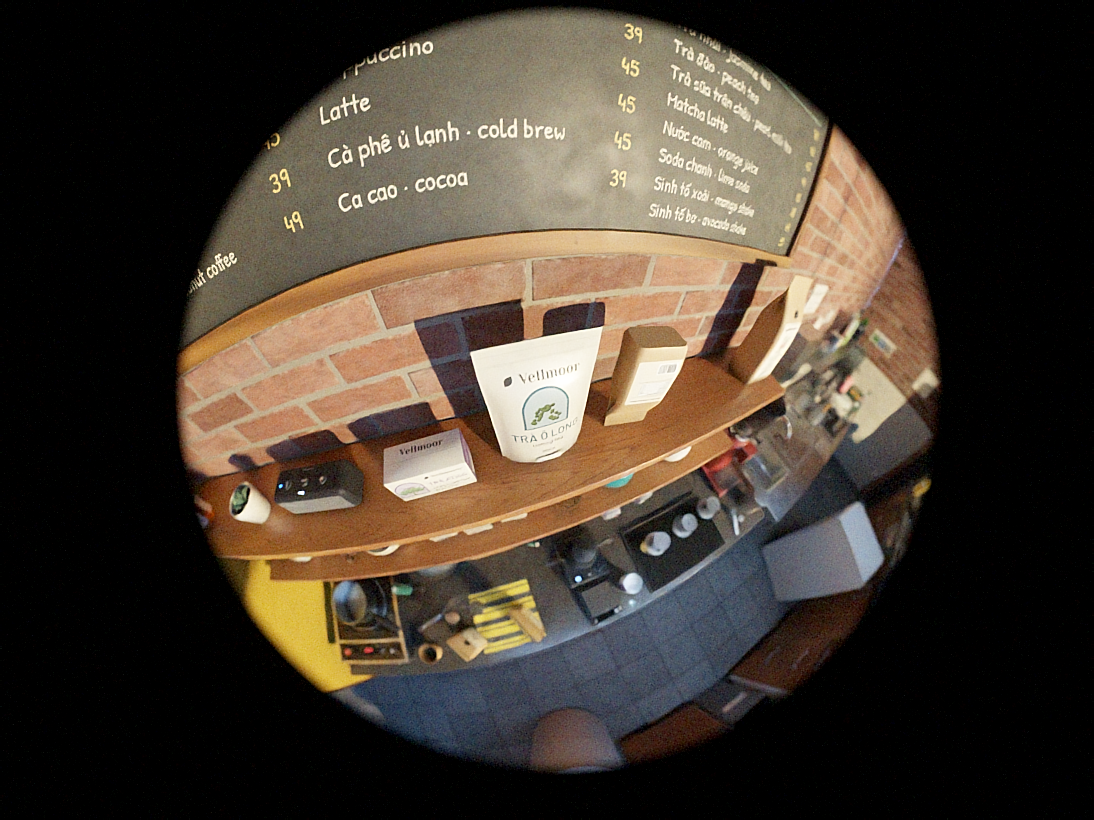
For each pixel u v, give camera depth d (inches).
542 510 26.06
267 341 8.61
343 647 17.76
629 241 12.64
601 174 9.85
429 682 34.65
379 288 10.37
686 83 6.39
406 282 10.79
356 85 3.42
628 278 15.65
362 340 11.85
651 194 11.29
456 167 7.72
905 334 42.99
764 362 20.62
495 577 32.27
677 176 10.71
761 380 23.93
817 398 55.60
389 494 14.22
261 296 6.92
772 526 65.71
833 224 17.42
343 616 19.97
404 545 21.73
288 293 7.38
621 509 40.88
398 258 9.09
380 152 5.95
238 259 5.14
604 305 16.63
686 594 54.39
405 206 8.05
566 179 9.63
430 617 26.52
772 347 19.09
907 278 36.09
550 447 15.49
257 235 5.18
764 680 23.56
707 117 7.98
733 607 49.39
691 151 9.60
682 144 9.22
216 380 7.49
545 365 12.03
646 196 11.32
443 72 4.46
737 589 53.09
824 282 26.83
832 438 50.71
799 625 33.18
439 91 5.04
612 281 15.42
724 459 40.72
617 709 32.78
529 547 35.99
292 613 15.37
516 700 34.58
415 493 13.81
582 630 27.26
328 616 21.41
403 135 5.86
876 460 60.65
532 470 16.39
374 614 20.99
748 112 7.58
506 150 7.86
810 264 21.92
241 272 5.58
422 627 24.73
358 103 4.04
